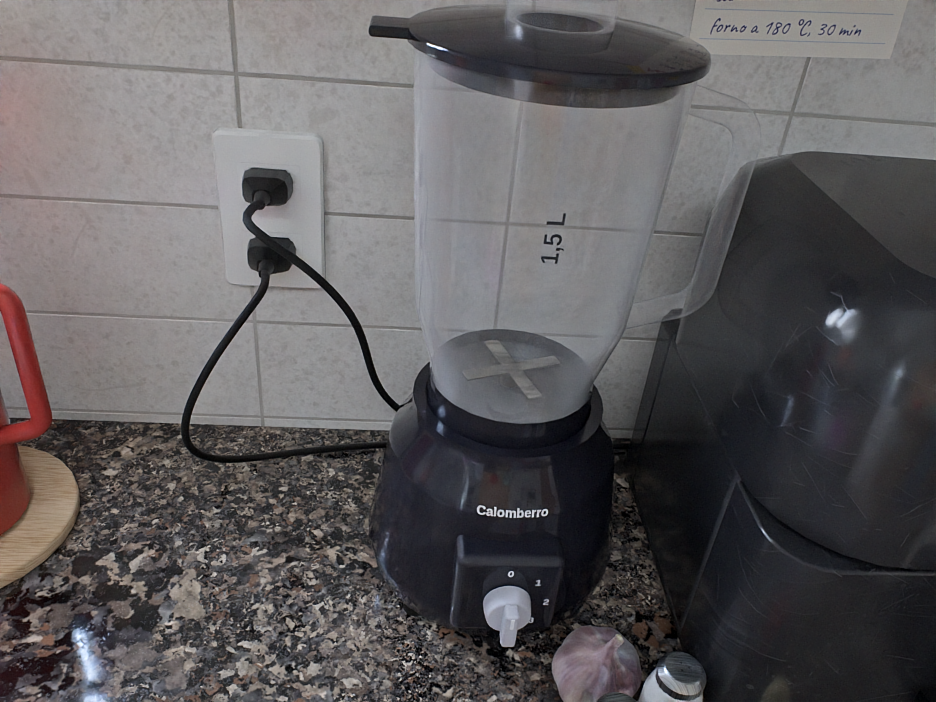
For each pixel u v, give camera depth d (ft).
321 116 1.848
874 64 1.844
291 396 2.293
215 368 2.226
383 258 2.061
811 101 1.886
